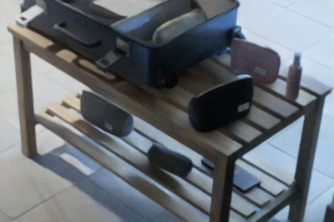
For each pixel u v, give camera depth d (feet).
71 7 7.364
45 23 7.751
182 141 6.869
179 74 7.402
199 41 7.274
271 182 7.876
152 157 7.921
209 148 6.538
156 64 6.934
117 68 7.250
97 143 8.368
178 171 7.791
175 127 6.749
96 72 7.377
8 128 9.371
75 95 9.114
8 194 8.401
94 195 8.439
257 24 11.737
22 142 8.862
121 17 7.911
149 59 6.903
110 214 8.203
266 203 7.644
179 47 7.072
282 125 7.037
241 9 12.114
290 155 9.145
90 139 9.254
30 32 7.953
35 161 8.878
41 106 9.772
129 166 8.866
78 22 7.376
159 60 6.928
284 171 8.027
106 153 8.164
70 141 8.310
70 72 7.688
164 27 7.333
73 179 8.645
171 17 7.851
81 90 9.115
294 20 11.884
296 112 6.990
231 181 6.711
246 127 6.742
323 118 9.784
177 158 7.818
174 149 8.261
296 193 7.896
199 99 6.520
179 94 7.123
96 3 8.304
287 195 7.797
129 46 6.990
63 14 7.487
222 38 7.550
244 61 7.360
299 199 7.993
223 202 6.765
